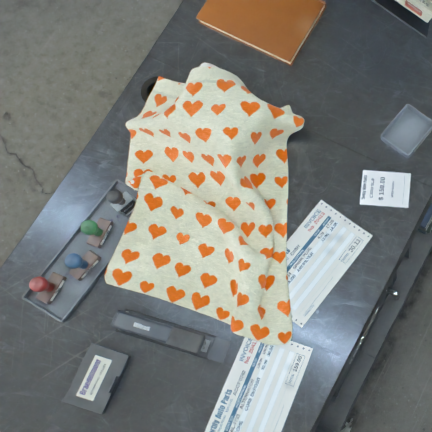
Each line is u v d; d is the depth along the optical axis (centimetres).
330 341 147.4
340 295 150.0
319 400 144.3
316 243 152.9
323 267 151.5
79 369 145.2
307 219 154.5
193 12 168.9
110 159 159.2
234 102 147.6
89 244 151.9
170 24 168.1
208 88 150.0
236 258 148.5
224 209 155.0
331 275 151.0
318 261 151.8
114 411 144.5
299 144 159.5
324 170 157.7
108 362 145.4
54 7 282.8
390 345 245.1
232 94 149.0
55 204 156.5
